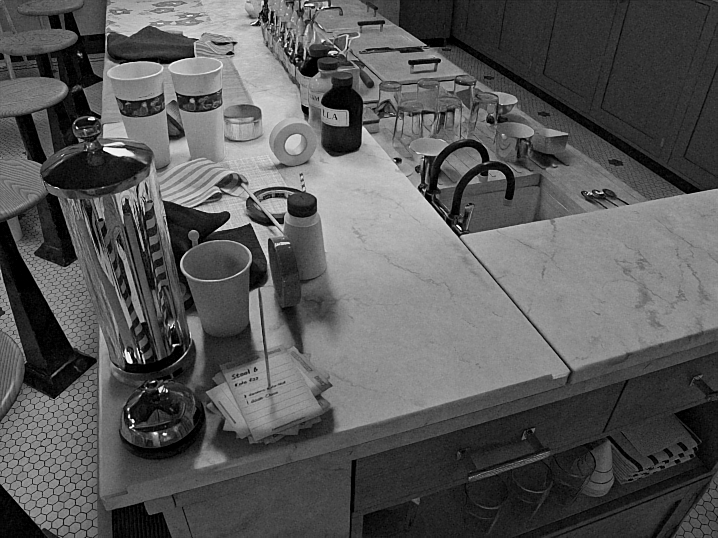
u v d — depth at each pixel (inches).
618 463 44.79
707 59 101.92
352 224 34.86
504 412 27.92
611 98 127.24
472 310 28.84
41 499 59.80
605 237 34.36
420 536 40.96
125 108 36.96
